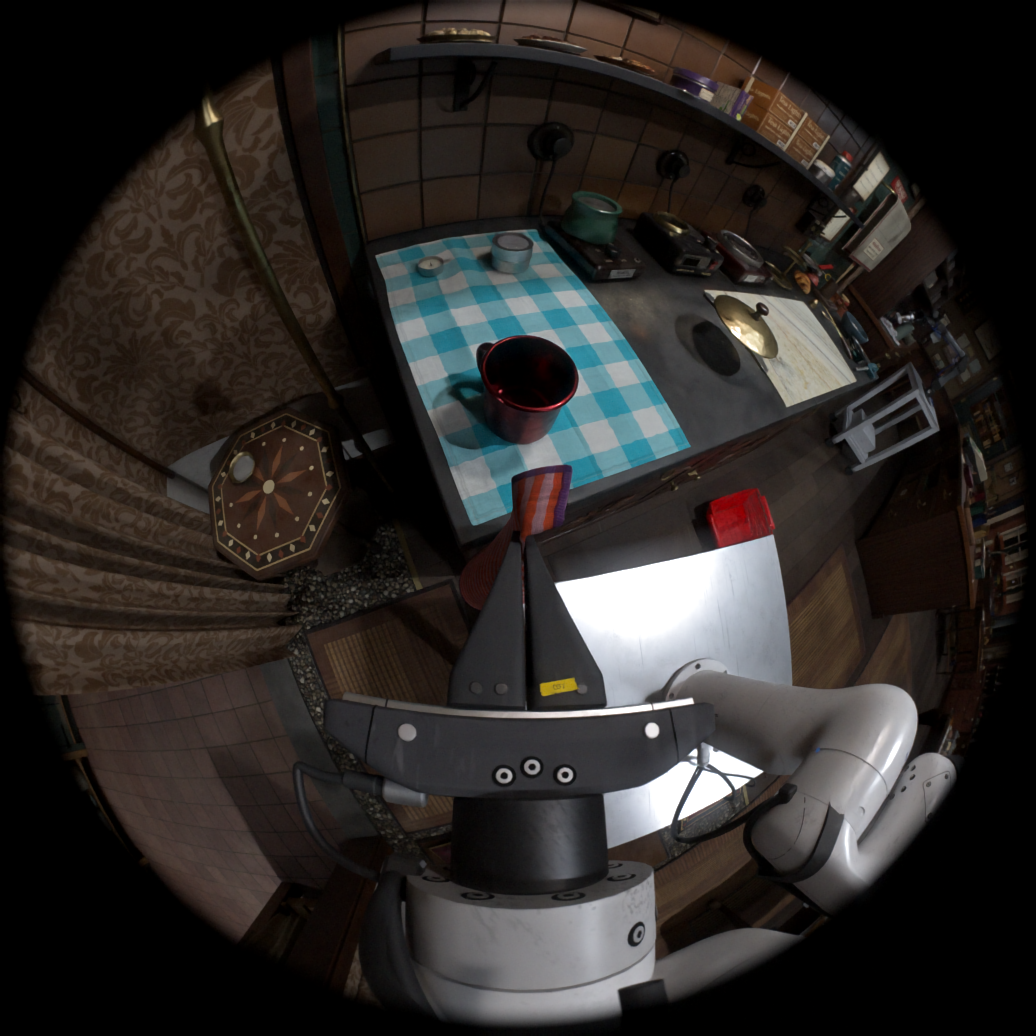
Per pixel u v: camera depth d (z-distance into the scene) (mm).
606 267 416
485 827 63
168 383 425
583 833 61
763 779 1062
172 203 146
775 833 102
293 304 480
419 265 401
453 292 403
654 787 335
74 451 220
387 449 1181
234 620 726
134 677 297
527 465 345
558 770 79
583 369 391
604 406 380
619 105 253
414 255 420
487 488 335
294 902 509
